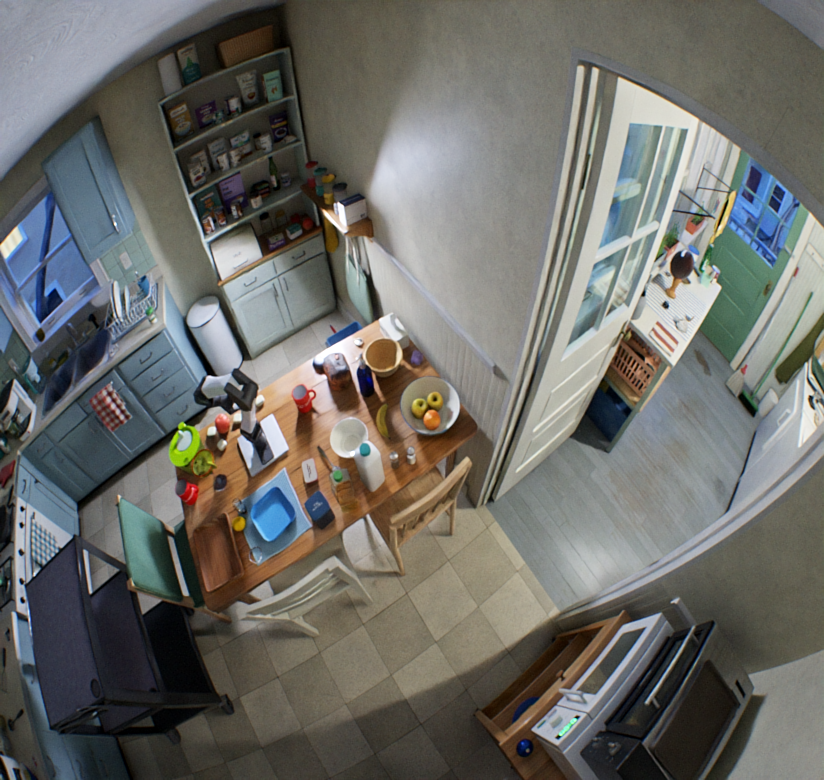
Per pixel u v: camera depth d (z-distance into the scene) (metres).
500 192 0.882
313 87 1.593
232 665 1.595
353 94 1.287
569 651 1.256
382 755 1.350
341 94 1.374
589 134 0.642
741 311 2.293
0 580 0.853
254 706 1.470
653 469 2.126
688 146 0.855
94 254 1.488
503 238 0.960
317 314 2.970
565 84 0.542
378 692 1.552
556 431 1.983
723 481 1.975
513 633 1.685
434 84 0.872
